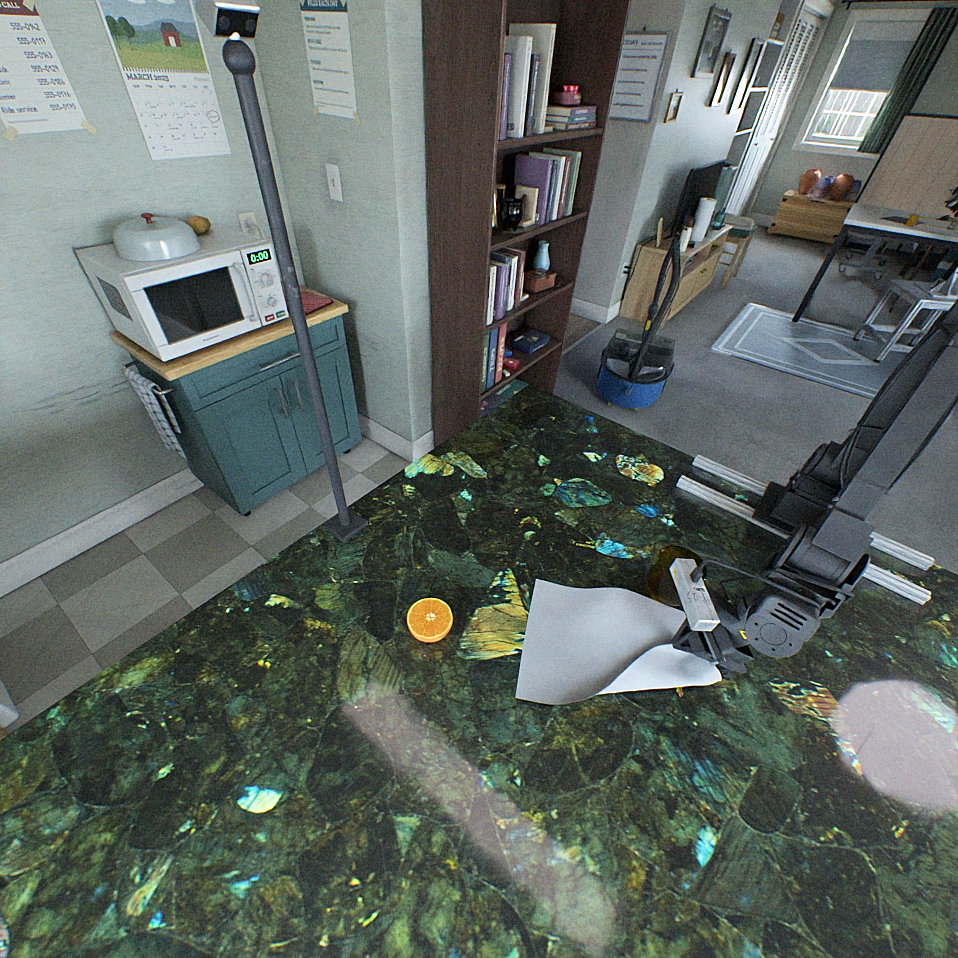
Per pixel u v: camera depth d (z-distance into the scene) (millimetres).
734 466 2406
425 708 628
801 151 5685
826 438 2622
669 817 546
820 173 5682
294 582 770
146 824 524
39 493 1653
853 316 3987
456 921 474
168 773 561
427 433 2323
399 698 637
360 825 530
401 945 460
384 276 1761
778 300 4207
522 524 885
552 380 2633
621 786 568
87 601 1692
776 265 4982
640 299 3631
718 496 934
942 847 534
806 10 4327
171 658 667
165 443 1760
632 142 2933
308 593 756
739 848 527
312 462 2091
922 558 831
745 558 843
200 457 1818
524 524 886
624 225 3221
